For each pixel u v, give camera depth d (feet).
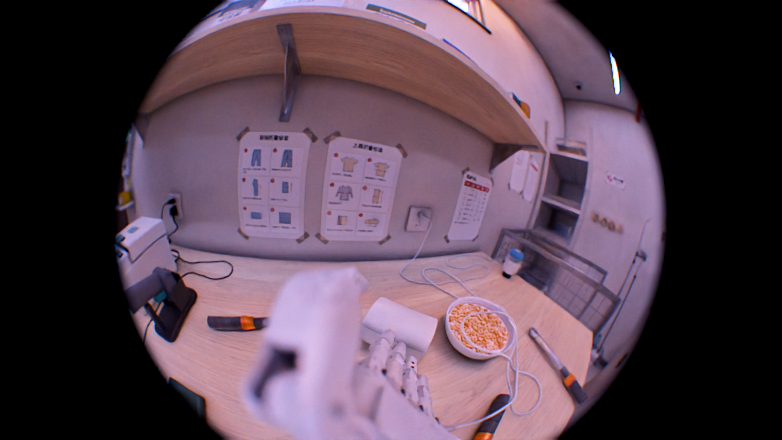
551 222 4.391
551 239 2.463
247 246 1.169
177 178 0.546
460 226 2.103
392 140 1.373
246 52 0.309
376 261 1.698
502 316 0.854
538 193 3.038
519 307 1.138
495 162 1.894
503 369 0.542
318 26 0.328
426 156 1.553
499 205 2.347
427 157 1.561
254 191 1.059
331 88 0.997
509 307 1.153
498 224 2.529
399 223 1.718
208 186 0.811
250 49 0.302
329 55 0.632
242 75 0.548
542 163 2.726
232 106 0.672
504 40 1.149
